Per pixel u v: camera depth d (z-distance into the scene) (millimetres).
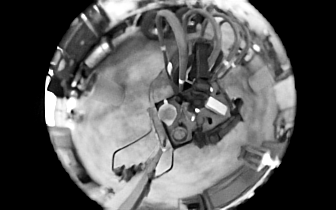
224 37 1997
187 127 641
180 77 648
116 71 1936
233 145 1178
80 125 1677
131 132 1473
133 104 1615
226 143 1223
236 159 1050
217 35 316
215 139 337
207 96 686
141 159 1310
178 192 976
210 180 1001
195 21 1689
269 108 1135
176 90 1590
